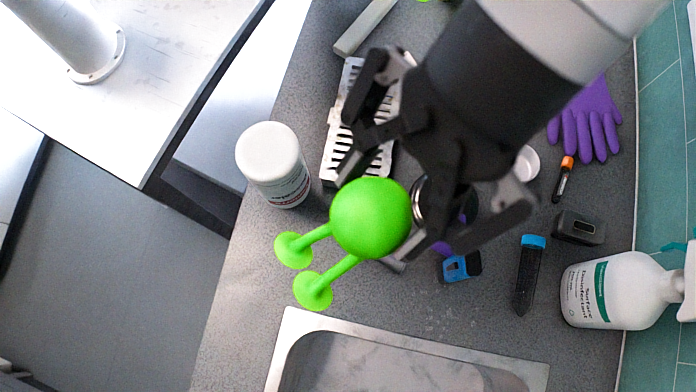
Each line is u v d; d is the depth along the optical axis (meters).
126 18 0.673
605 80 0.668
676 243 0.366
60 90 0.636
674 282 0.359
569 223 0.547
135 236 1.527
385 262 0.568
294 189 0.488
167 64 0.644
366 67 0.254
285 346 0.555
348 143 0.636
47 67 0.650
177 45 0.654
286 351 0.553
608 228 0.598
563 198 0.611
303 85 0.663
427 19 0.698
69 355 1.399
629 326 0.418
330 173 0.588
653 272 0.394
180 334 1.429
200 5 0.676
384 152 0.596
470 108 0.192
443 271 0.540
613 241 0.592
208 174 1.255
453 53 0.191
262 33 1.392
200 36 0.658
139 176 0.592
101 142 0.608
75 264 1.495
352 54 0.679
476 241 0.240
